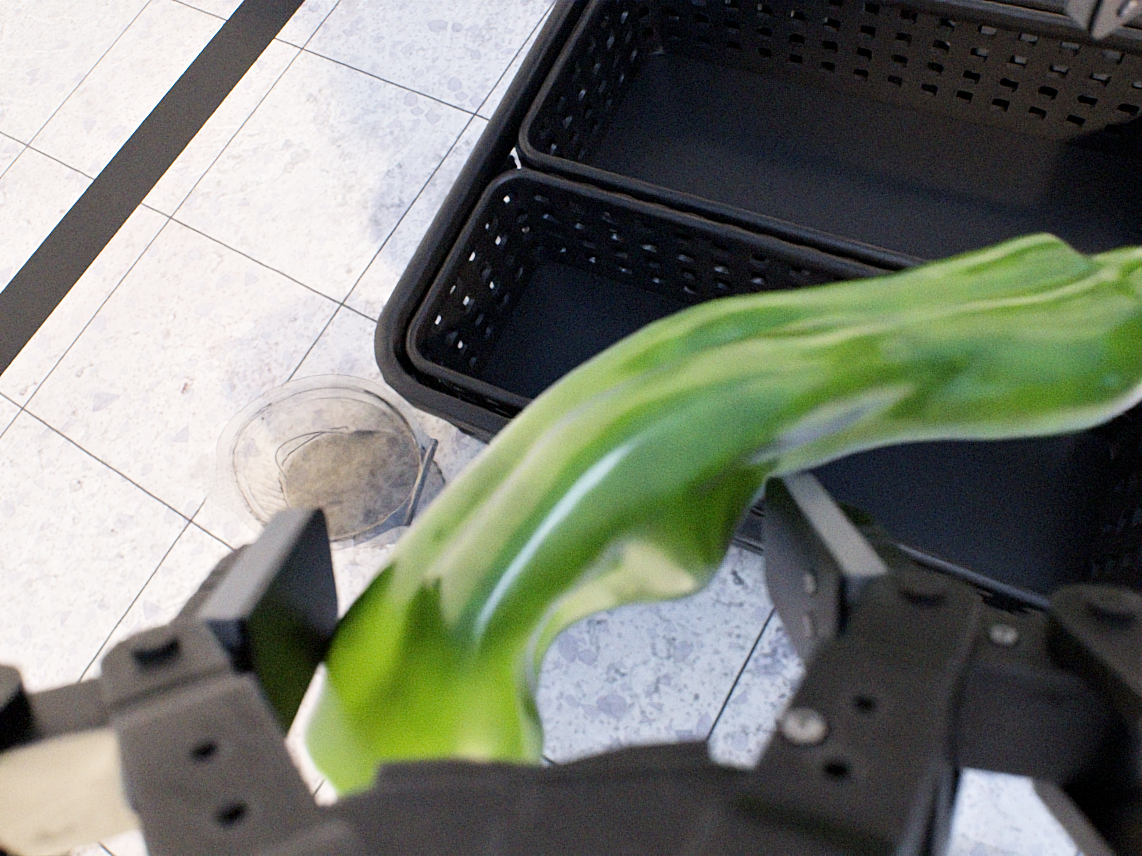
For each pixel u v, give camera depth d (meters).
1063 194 0.338
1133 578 0.247
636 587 0.135
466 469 0.142
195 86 0.456
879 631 0.092
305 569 0.128
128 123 0.456
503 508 0.124
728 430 0.127
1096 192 0.336
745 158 0.371
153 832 0.063
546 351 0.355
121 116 0.459
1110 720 0.091
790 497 0.130
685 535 0.127
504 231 0.337
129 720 0.077
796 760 0.067
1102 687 0.086
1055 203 0.337
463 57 0.429
